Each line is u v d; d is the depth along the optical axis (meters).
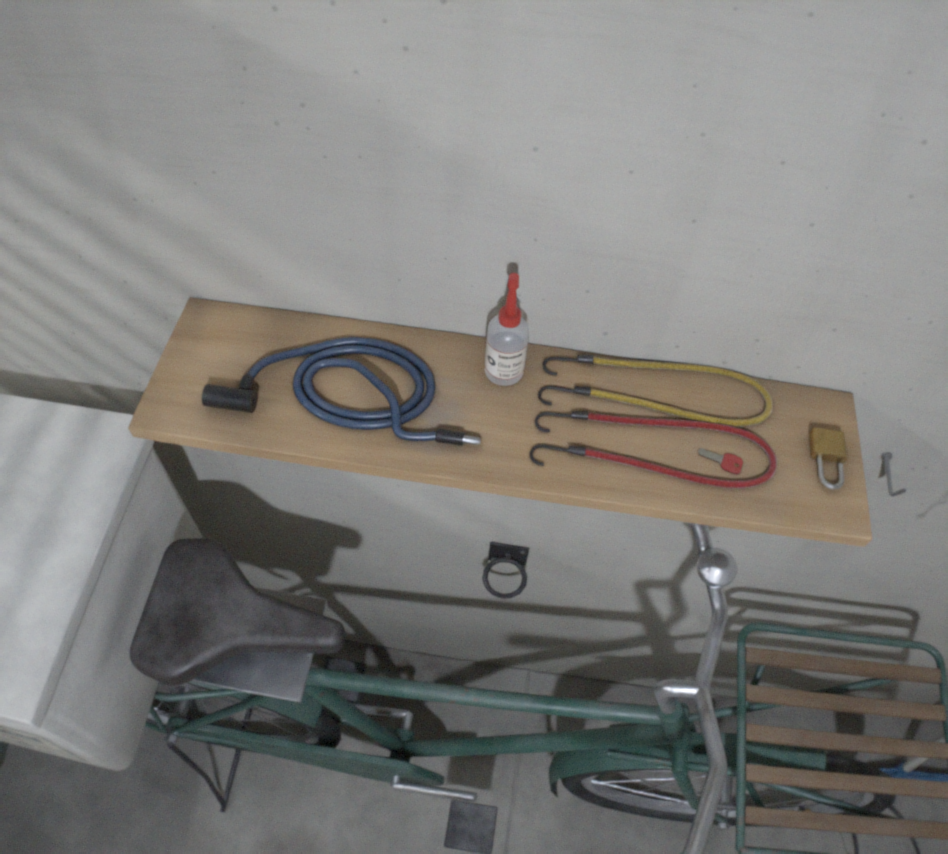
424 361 0.925
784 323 0.861
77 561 0.916
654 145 0.702
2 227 0.903
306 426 0.867
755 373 0.937
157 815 1.716
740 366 0.931
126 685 1.059
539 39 0.632
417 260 0.865
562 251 0.825
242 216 0.844
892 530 1.188
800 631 1.223
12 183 0.840
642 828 1.766
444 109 0.702
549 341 0.945
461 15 0.624
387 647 1.990
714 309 0.861
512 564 1.470
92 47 0.684
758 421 0.895
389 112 0.712
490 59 0.654
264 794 1.763
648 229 0.784
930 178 0.678
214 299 0.965
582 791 1.606
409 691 1.160
